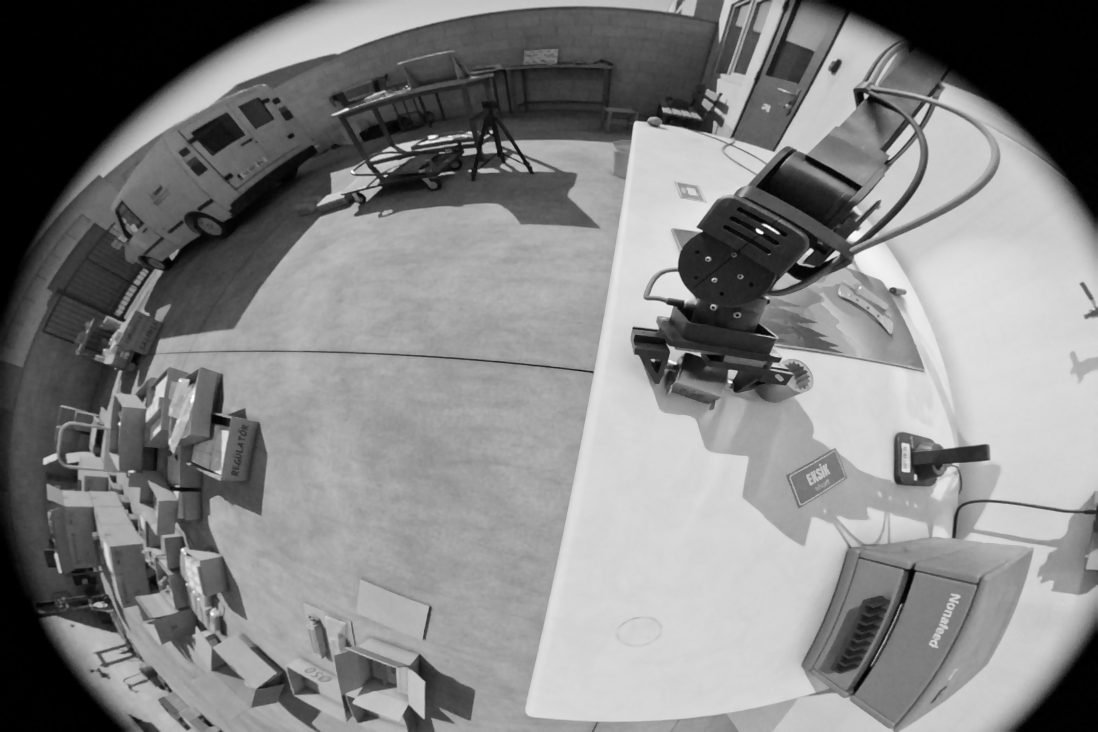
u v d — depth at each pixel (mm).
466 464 1004
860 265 354
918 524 249
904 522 252
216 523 910
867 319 319
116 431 558
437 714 729
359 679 671
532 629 869
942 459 207
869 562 203
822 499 264
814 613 231
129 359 1070
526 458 1010
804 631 226
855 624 159
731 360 220
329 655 780
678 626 237
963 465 269
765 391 277
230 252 1442
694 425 283
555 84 1488
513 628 869
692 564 253
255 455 1001
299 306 1186
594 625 239
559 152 1532
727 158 441
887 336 313
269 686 570
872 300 307
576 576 251
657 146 440
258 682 509
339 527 943
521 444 1020
